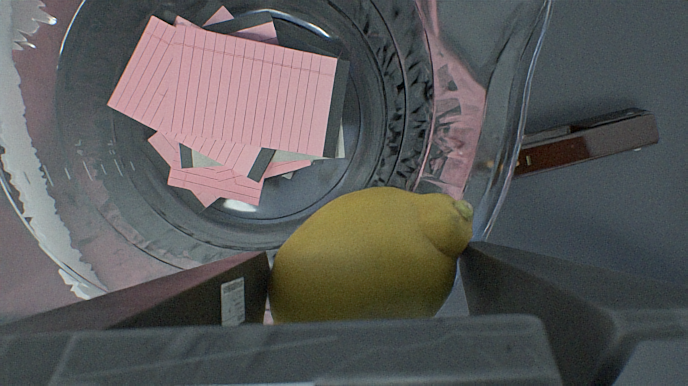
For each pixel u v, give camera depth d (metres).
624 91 0.461
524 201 0.468
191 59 0.348
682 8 0.456
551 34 0.458
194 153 0.379
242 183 0.402
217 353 0.051
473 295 0.136
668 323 0.055
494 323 0.052
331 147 0.376
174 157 0.399
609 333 0.058
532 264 0.097
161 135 0.416
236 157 0.375
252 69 0.358
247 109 0.360
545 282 0.078
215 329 0.054
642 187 0.468
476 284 0.131
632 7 0.456
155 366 0.051
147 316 0.072
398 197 0.138
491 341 0.050
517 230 0.470
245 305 0.127
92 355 0.052
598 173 0.467
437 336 0.051
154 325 0.075
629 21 0.457
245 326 0.054
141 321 0.071
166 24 0.367
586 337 0.064
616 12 0.457
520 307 0.092
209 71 0.351
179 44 0.345
